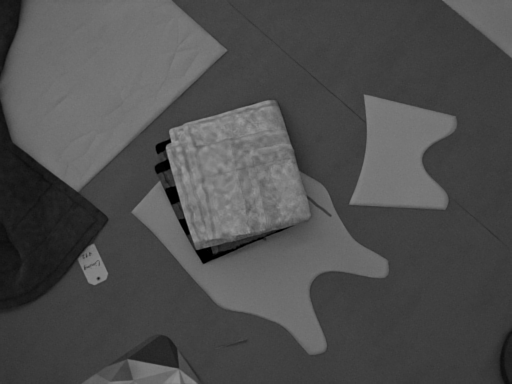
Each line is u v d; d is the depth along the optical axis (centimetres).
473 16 142.7
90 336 130.8
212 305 131.9
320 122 138.6
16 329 131.0
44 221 134.0
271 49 141.4
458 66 140.9
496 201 135.8
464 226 134.9
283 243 134.1
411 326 131.4
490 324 131.5
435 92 139.8
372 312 131.8
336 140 137.9
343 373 129.8
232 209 131.9
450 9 143.1
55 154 137.0
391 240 134.3
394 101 139.5
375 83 140.1
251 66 140.7
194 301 132.1
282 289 132.5
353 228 134.7
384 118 138.7
